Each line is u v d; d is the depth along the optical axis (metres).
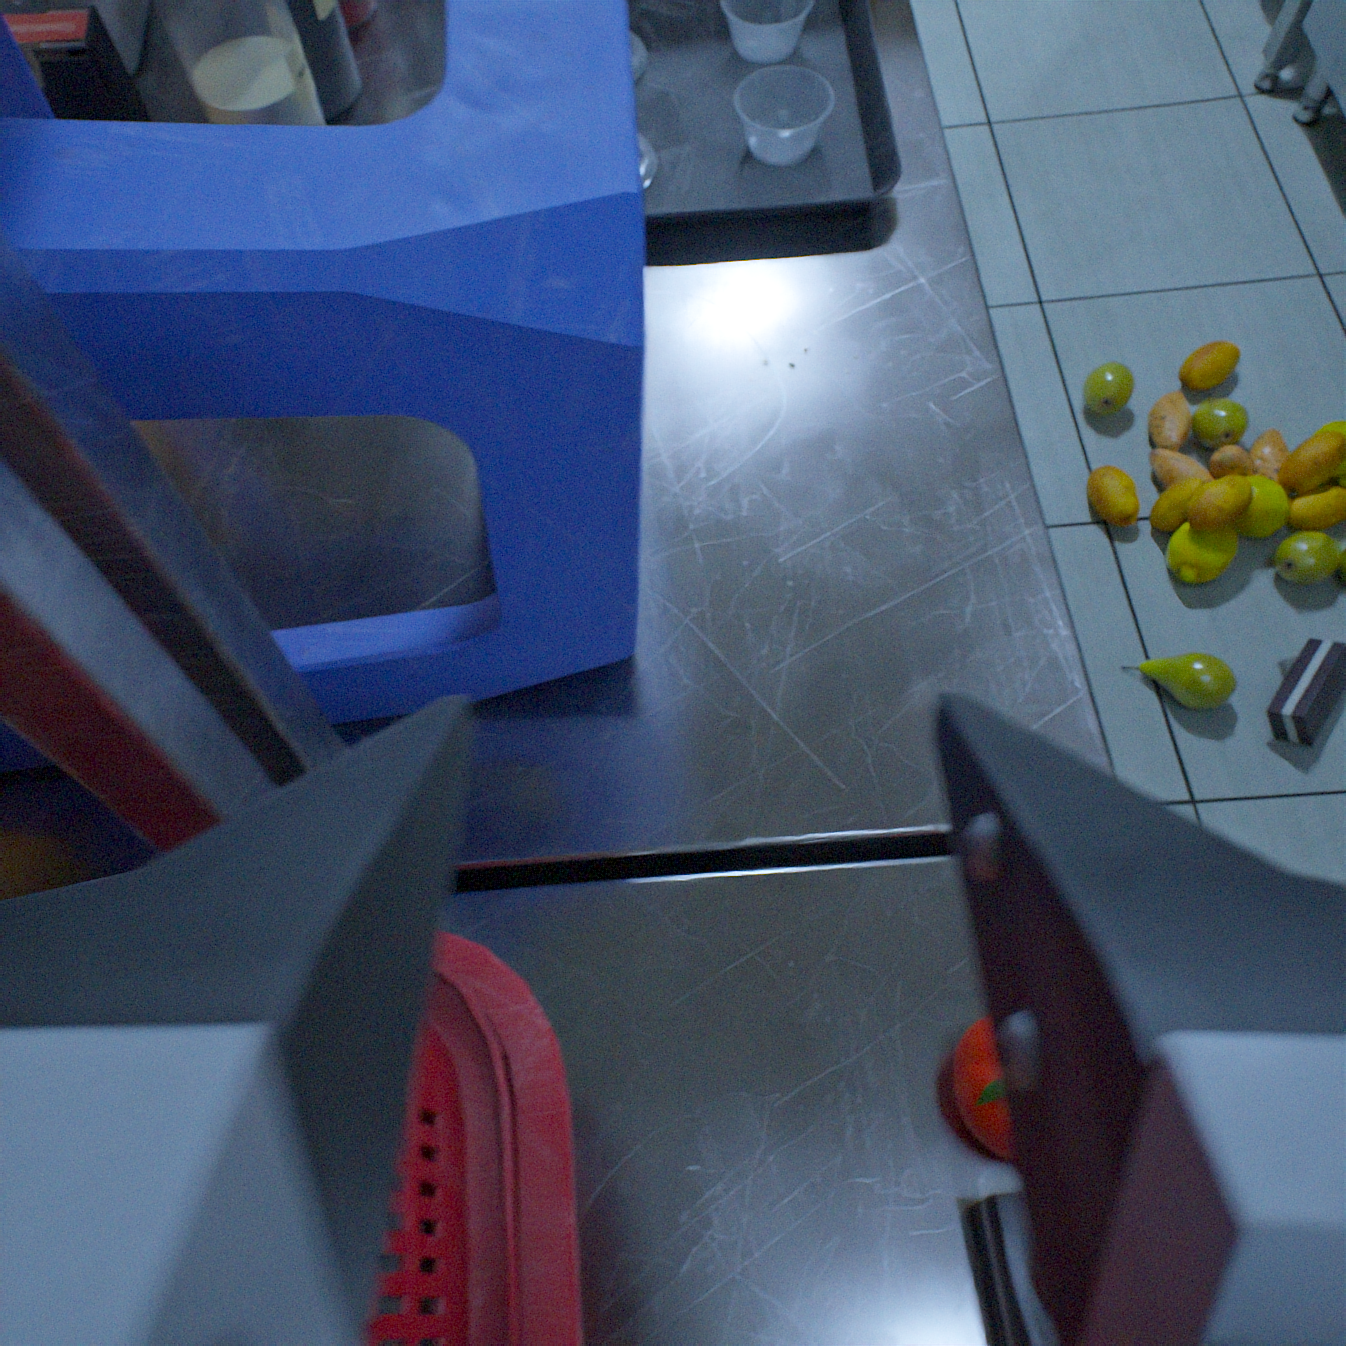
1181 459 1.572
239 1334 0.068
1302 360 1.709
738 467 0.659
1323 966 0.076
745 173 0.768
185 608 0.354
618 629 0.541
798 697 0.587
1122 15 2.093
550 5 0.414
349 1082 0.087
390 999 0.098
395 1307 0.424
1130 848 0.091
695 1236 0.474
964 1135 0.488
